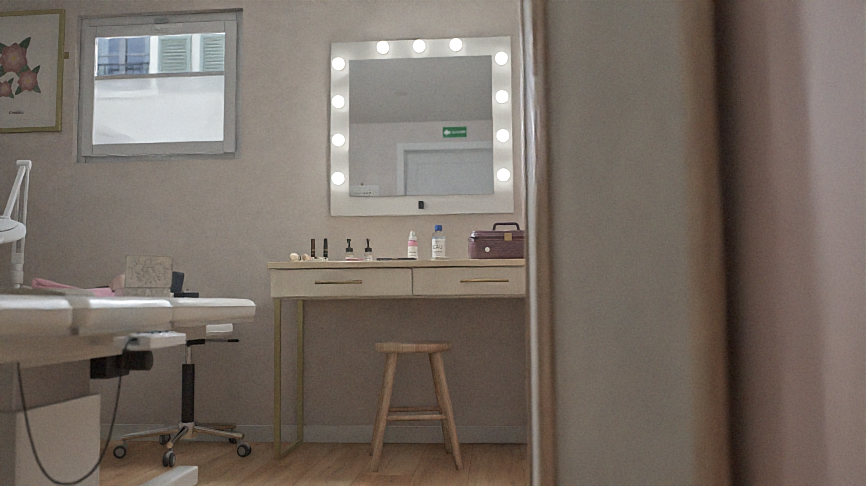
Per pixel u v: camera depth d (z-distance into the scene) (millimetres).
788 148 678
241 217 3477
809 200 635
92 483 2057
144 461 2976
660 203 880
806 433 647
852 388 562
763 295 748
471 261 2938
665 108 872
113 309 1782
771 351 728
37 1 3637
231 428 3323
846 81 564
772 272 723
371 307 3399
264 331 3429
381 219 3426
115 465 2902
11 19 3630
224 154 3542
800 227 654
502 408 3321
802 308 653
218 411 3417
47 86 3588
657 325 882
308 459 3001
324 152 3469
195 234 3487
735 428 840
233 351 3433
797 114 657
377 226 3425
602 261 1006
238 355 3430
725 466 778
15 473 1725
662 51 879
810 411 638
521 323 3343
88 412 2045
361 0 3510
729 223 853
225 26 3564
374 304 3399
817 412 624
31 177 3571
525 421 3310
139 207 3518
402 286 2963
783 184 692
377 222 3426
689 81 816
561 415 1113
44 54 3602
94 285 3507
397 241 3413
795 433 671
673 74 858
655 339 886
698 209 799
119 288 2345
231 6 3557
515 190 3389
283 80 3510
